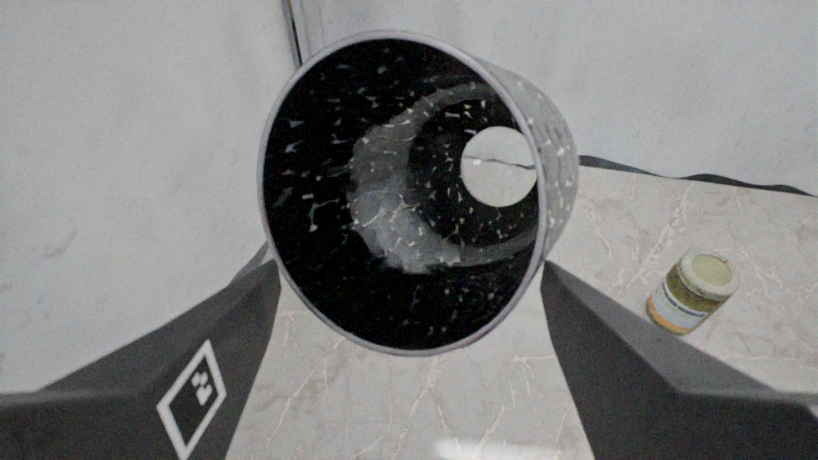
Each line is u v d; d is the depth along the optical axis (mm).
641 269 567
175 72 374
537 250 87
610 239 596
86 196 308
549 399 464
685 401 71
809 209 635
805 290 551
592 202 637
